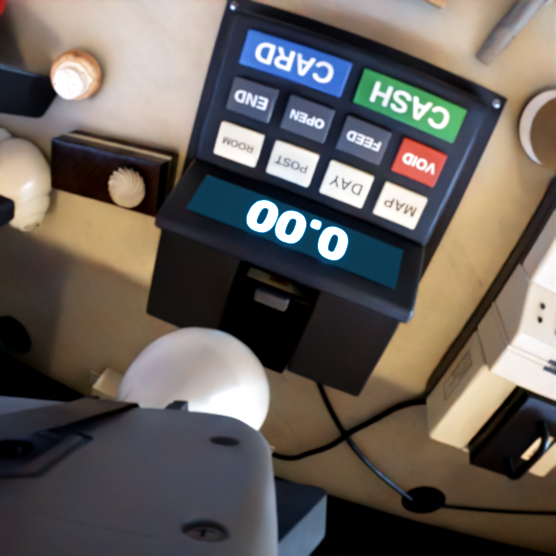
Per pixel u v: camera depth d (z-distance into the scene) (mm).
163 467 65
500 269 414
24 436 73
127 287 517
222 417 99
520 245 386
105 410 89
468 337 426
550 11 303
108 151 401
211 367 206
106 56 400
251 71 340
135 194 395
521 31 317
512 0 308
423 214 363
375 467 560
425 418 513
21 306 573
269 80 341
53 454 63
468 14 322
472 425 399
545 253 336
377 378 501
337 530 563
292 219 363
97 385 554
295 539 89
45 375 626
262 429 574
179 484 60
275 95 341
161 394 186
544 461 403
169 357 206
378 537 568
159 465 66
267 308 403
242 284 403
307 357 401
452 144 333
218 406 201
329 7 344
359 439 548
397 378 495
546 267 337
